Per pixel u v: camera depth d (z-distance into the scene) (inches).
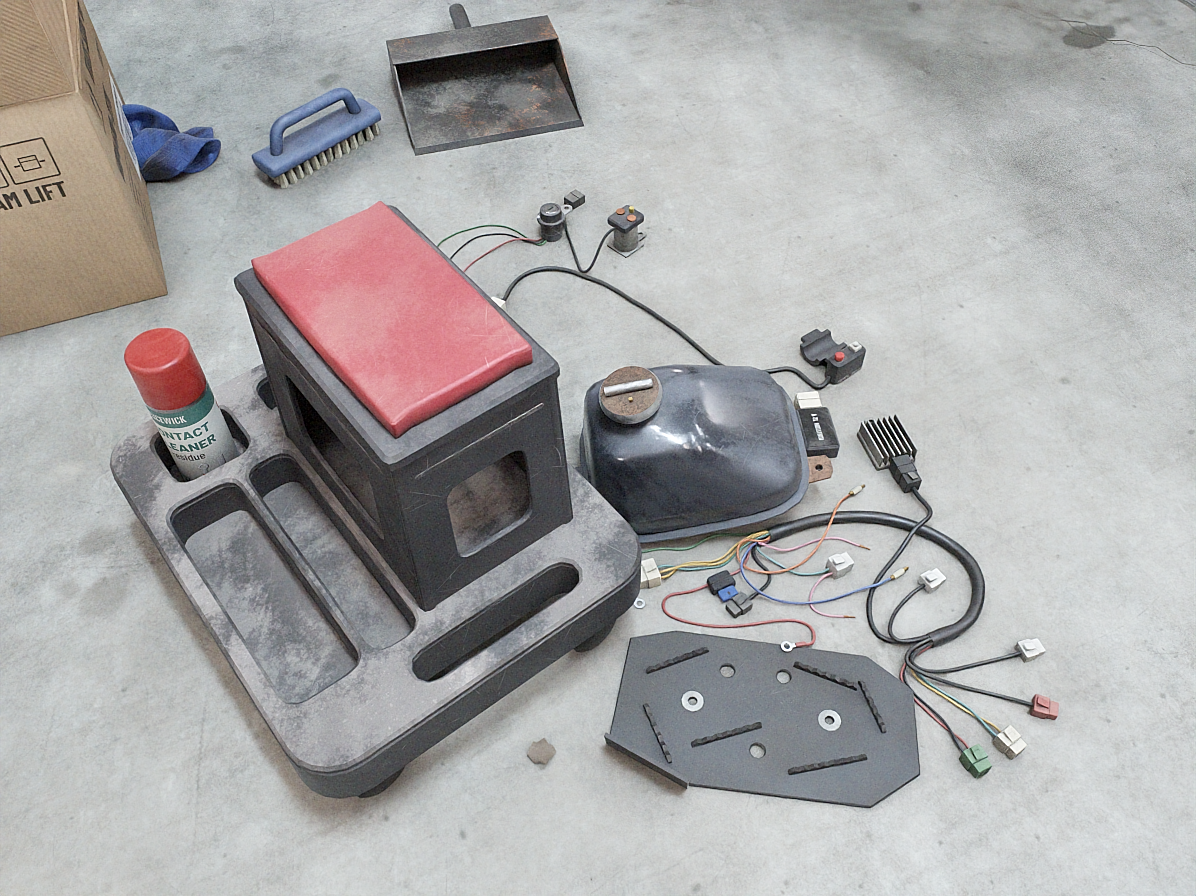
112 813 38.66
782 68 68.14
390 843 37.91
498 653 36.40
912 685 41.53
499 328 33.31
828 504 46.92
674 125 64.43
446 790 39.09
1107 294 55.02
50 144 47.49
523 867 37.36
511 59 68.83
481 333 33.18
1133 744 39.97
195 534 41.92
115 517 46.80
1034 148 62.72
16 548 45.83
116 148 52.78
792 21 71.62
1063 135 63.50
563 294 55.35
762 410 44.90
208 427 40.50
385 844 37.89
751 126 64.31
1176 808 38.46
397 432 31.39
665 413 42.67
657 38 70.45
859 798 38.54
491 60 68.70
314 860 37.57
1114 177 60.98
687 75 67.74
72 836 38.16
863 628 43.10
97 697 41.50
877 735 39.99
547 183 61.07
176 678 41.97
